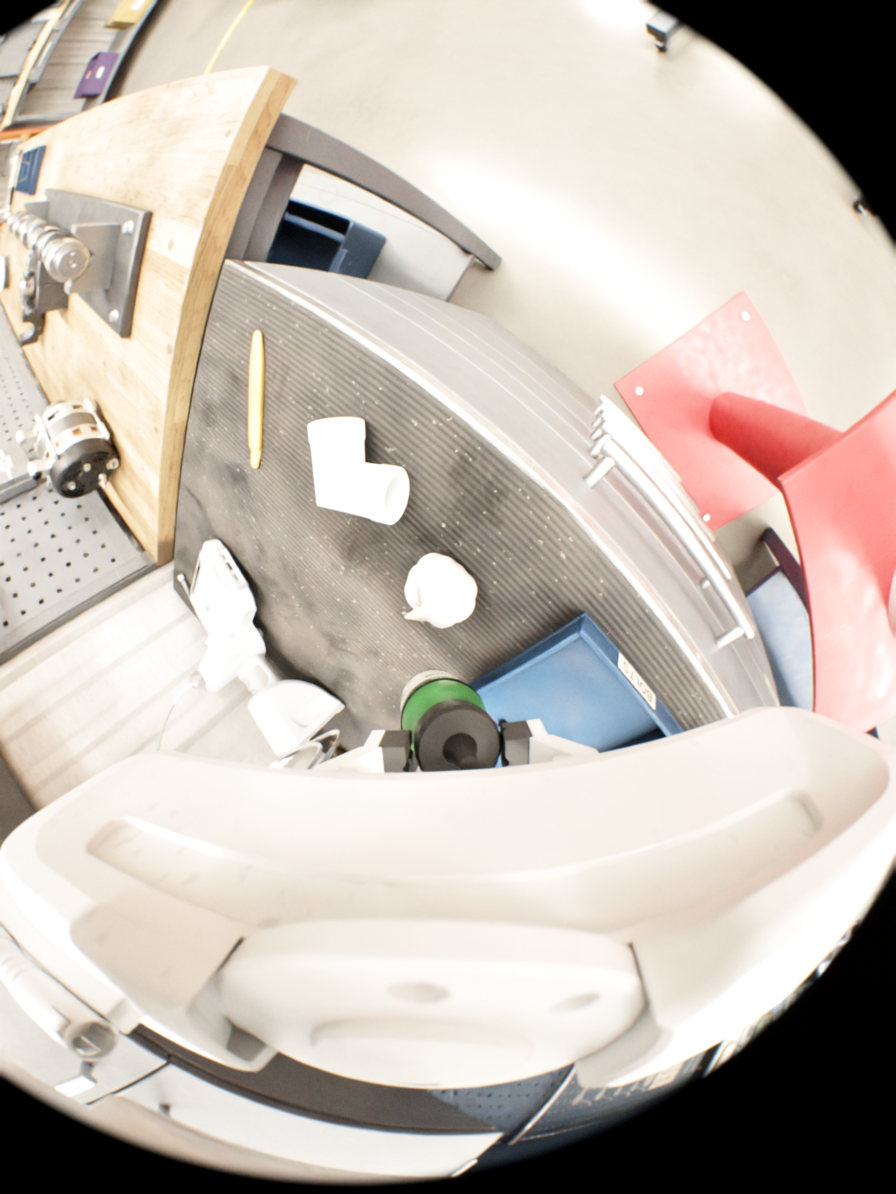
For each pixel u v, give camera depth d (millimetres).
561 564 215
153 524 565
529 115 451
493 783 70
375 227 739
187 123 180
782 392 447
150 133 202
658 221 461
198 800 73
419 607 240
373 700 408
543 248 689
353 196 713
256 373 286
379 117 647
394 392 231
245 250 364
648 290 586
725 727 56
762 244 289
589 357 773
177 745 491
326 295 270
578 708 245
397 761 115
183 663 586
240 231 303
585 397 676
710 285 467
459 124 566
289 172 295
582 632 202
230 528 421
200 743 526
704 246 418
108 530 614
